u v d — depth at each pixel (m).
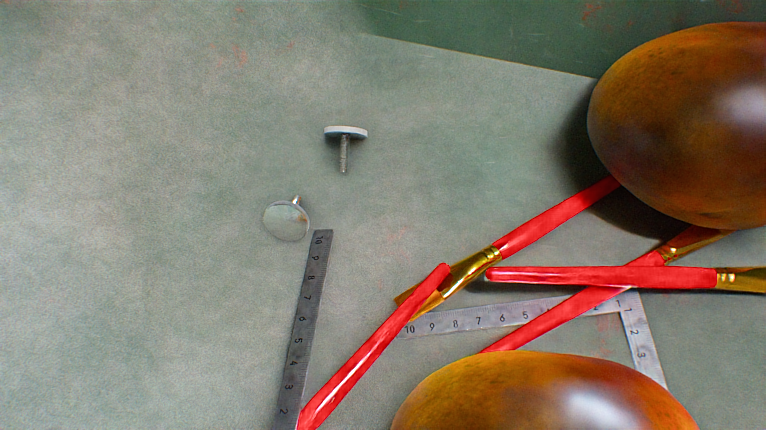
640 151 0.380
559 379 0.289
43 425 0.391
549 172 0.472
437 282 0.413
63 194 0.426
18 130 0.419
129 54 0.470
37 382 0.396
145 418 0.405
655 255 0.420
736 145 0.354
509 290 0.431
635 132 0.380
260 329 0.428
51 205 0.421
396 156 0.485
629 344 0.409
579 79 0.490
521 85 0.497
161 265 0.444
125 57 0.468
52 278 0.412
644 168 0.384
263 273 0.447
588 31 0.471
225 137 0.490
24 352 0.395
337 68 0.521
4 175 0.409
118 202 0.444
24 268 0.405
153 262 0.443
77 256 0.423
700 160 0.362
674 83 0.368
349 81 0.519
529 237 0.433
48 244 0.415
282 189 0.477
